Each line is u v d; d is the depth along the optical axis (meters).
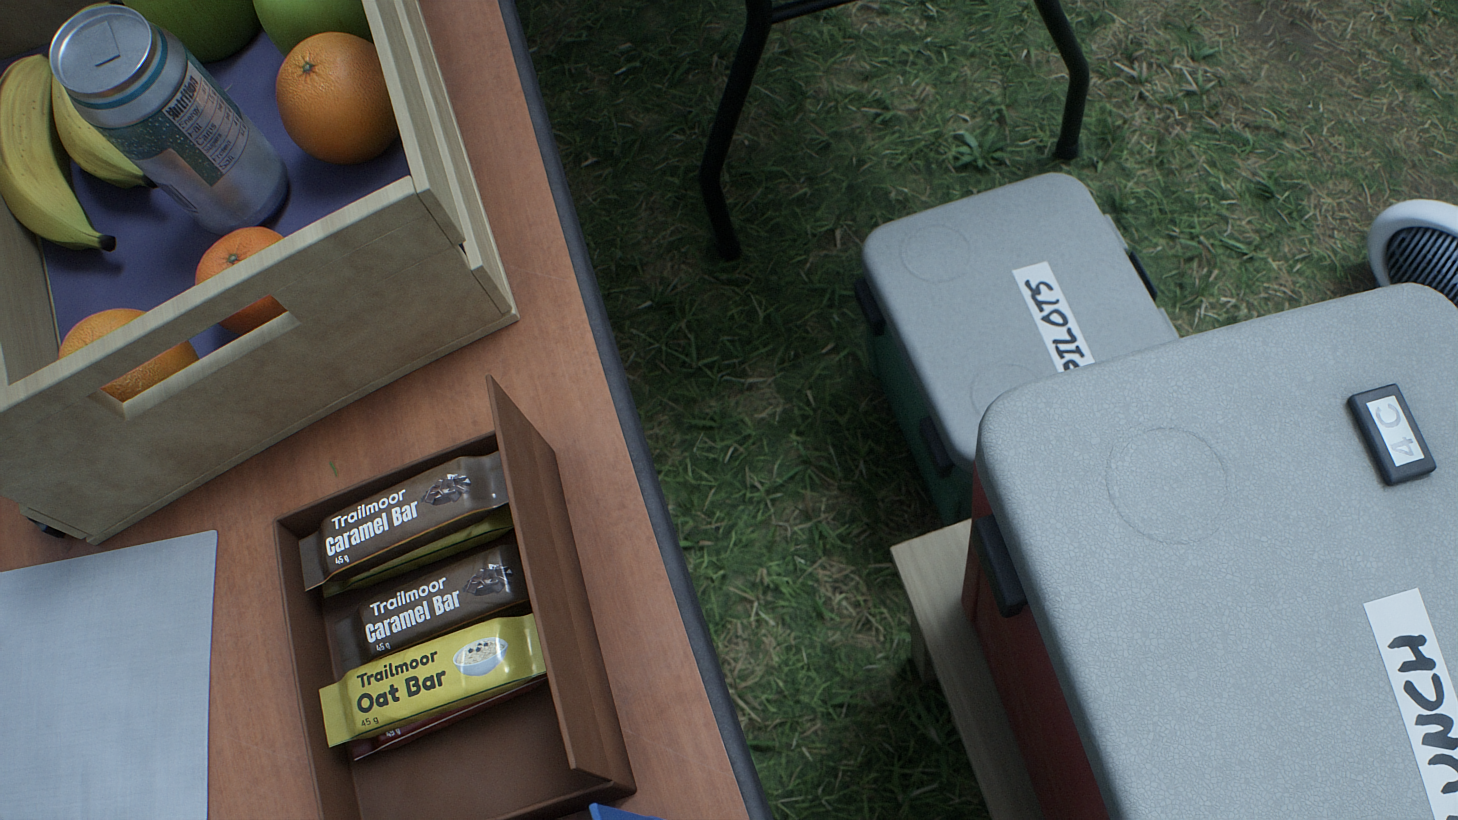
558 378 0.515
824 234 1.340
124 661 0.490
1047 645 0.593
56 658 0.491
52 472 0.436
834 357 1.309
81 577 0.501
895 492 1.279
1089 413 0.584
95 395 0.412
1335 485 0.577
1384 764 0.551
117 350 0.390
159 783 0.479
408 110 0.409
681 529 1.275
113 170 0.501
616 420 0.511
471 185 0.515
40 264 0.522
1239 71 1.385
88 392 0.403
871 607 1.257
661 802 0.481
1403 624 0.563
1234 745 0.554
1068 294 0.998
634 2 1.419
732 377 1.307
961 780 1.224
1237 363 0.589
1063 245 1.007
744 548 1.270
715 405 1.301
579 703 0.424
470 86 0.550
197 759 0.484
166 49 0.416
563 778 0.480
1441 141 1.369
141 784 0.479
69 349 0.434
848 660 1.247
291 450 0.512
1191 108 1.375
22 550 0.507
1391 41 1.403
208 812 0.482
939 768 1.226
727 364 1.310
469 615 0.473
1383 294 0.598
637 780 0.483
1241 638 0.563
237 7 0.523
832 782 1.225
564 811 0.466
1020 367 0.985
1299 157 1.361
